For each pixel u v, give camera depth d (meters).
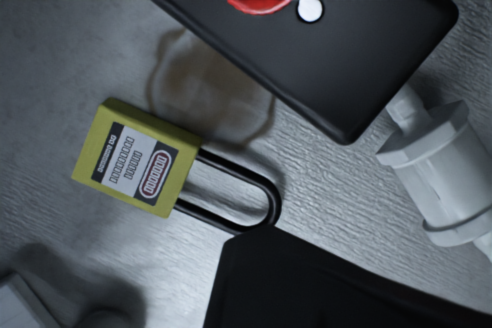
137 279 0.339
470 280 0.331
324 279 0.120
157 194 0.304
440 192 0.279
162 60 0.307
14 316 0.334
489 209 0.275
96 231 0.333
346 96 0.181
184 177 0.301
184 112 0.313
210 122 0.313
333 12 0.175
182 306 0.342
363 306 0.111
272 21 0.176
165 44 0.305
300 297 0.120
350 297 0.114
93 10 0.302
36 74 0.312
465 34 0.297
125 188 0.304
